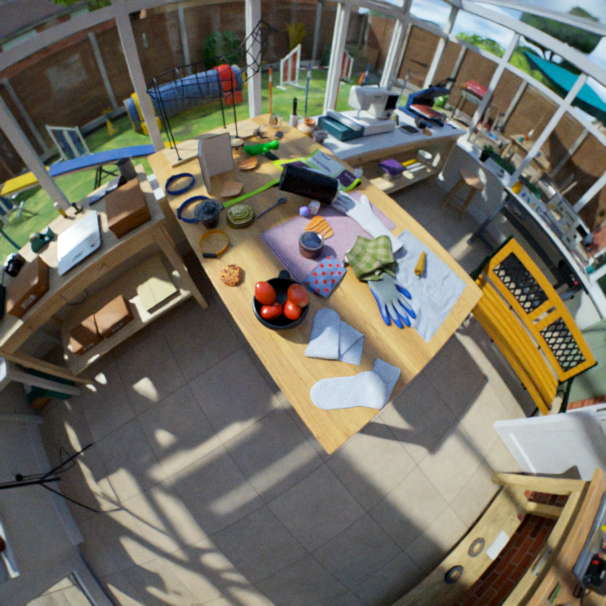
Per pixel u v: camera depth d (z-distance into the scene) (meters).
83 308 1.269
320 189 0.759
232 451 1.240
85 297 1.315
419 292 0.730
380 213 0.867
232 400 1.369
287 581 0.882
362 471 1.238
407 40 3.642
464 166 2.080
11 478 0.547
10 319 0.564
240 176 0.907
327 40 4.276
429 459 1.272
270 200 0.852
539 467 1.014
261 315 0.600
